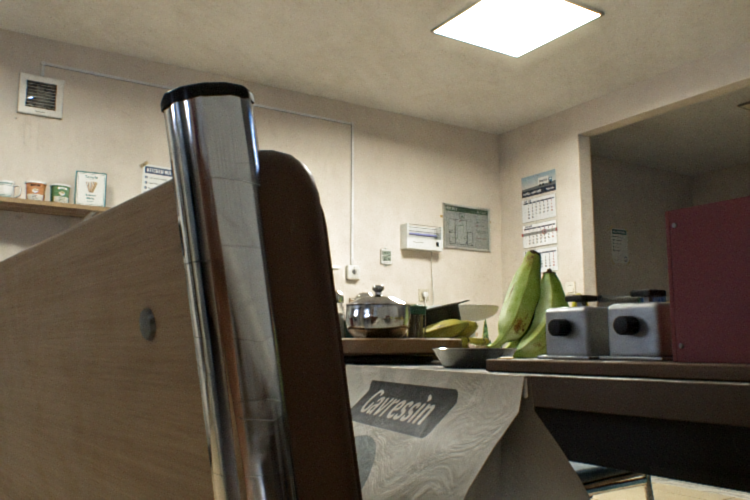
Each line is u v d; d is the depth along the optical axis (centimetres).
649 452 59.4
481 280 506.1
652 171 628.7
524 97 452.1
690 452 56.3
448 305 130.6
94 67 376.3
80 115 369.7
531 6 328.8
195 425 16.8
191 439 17.1
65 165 362.9
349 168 456.2
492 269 513.0
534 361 62.3
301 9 334.1
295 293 16.2
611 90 439.3
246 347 15.4
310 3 328.3
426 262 481.3
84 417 24.0
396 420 42.4
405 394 44.9
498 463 35.2
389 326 97.0
